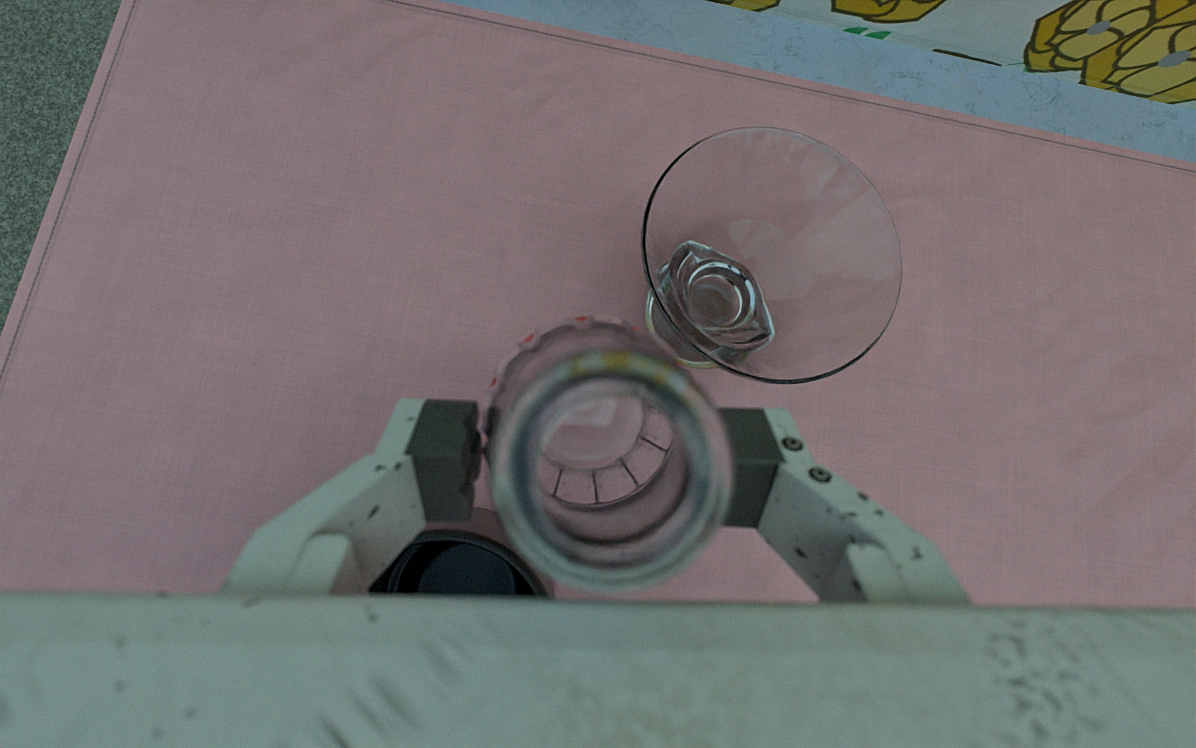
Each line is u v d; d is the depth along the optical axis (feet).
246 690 0.165
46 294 0.876
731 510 0.321
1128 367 1.070
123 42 0.963
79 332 0.871
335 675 0.170
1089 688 0.175
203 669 0.169
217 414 0.872
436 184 0.980
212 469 0.857
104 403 0.857
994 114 1.145
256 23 0.997
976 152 1.120
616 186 1.018
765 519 0.319
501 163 1.001
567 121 1.031
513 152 1.008
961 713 0.168
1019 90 1.163
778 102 1.089
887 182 1.084
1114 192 1.140
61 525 0.821
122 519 0.831
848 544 0.268
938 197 1.091
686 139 1.052
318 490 0.265
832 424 0.982
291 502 0.861
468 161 0.995
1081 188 1.133
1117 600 0.983
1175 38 1.047
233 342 0.894
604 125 1.038
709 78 1.081
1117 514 1.013
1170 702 0.172
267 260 0.924
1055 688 0.175
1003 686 0.175
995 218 1.097
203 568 0.831
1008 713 0.168
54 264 0.885
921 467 0.987
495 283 0.960
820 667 0.177
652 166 1.034
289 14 1.007
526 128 1.019
